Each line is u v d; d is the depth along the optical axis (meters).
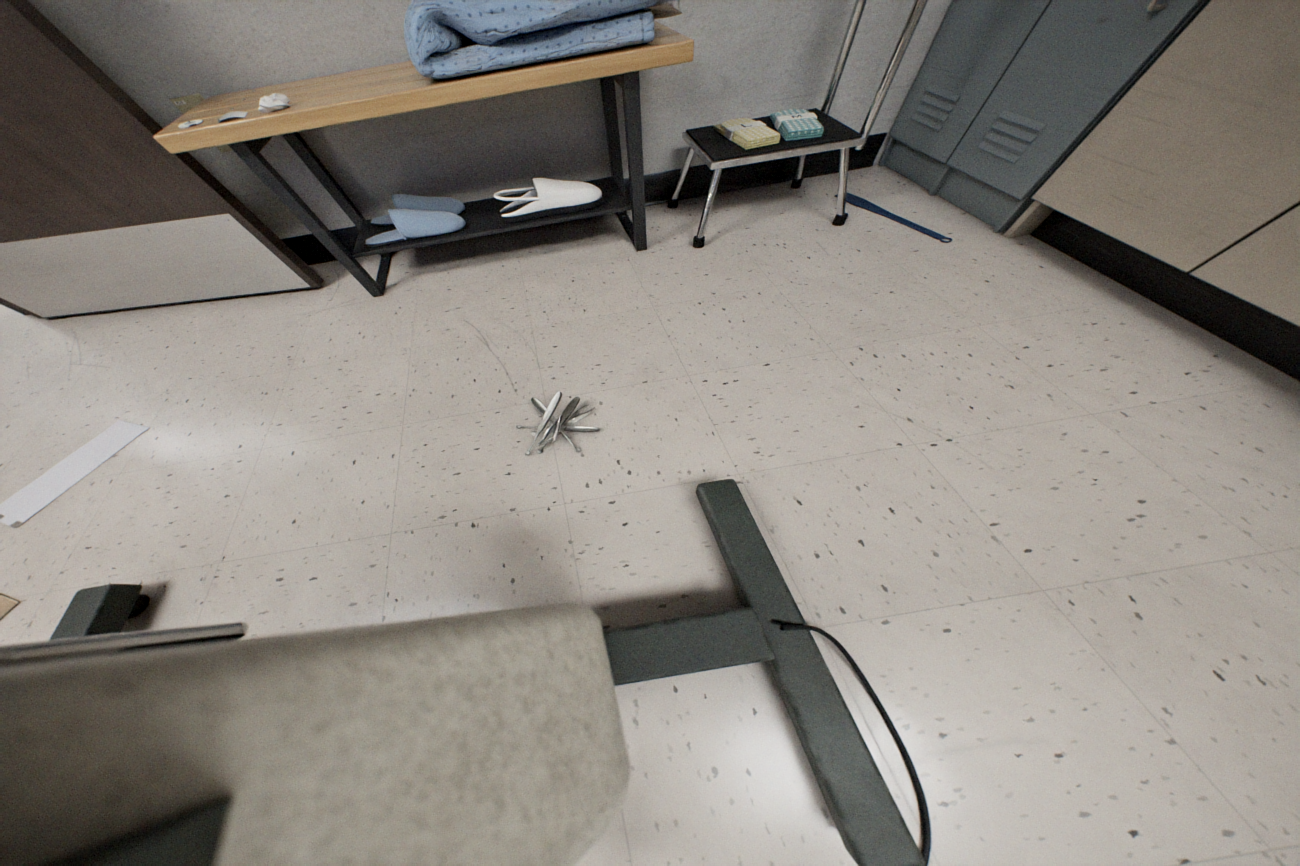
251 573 0.642
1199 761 0.404
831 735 0.400
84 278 1.070
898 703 0.457
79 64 0.669
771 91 1.008
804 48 0.937
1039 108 0.803
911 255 0.948
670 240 1.104
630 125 0.800
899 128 1.112
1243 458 0.580
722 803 0.424
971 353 0.751
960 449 0.637
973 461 0.622
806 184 1.210
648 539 0.604
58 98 0.706
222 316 1.121
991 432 0.649
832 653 0.493
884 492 0.608
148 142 0.777
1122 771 0.406
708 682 0.489
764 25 0.887
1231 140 0.596
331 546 0.655
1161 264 0.752
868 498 0.605
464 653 0.173
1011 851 0.382
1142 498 0.562
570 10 0.619
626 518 0.628
